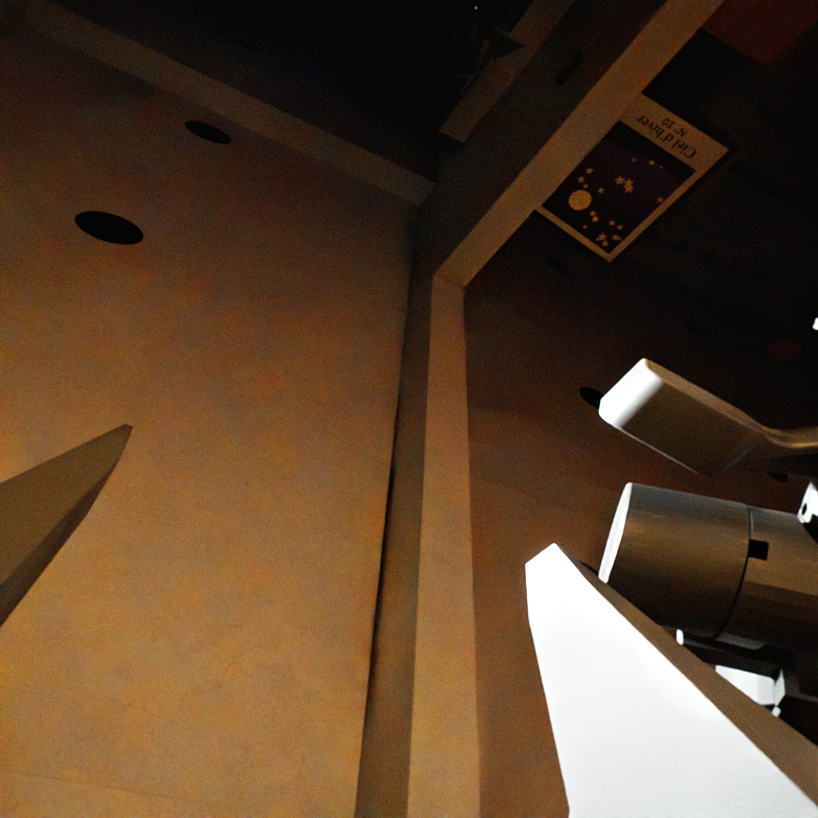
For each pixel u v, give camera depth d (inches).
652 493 10.73
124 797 44.29
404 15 374.80
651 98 109.97
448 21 389.93
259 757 56.52
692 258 272.01
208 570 67.27
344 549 76.96
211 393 86.00
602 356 186.50
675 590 9.91
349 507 82.11
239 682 60.41
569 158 108.70
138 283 95.82
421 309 119.73
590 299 215.60
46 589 58.87
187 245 108.56
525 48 145.56
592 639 5.41
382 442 93.98
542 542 116.32
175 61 146.92
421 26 328.71
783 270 274.49
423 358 104.67
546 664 5.71
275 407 89.45
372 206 154.39
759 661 10.57
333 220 139.70
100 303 89.16
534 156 108.73
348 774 58.74
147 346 87.12
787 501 171.18
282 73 174.30
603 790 4.90
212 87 150.47
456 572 72.33
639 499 10.54
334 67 228.47
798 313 288.90
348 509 81.79
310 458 85.33
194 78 149.26
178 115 143.75
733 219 259.59
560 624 5.73
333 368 101.65
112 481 69.90
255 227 122.85
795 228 261.37
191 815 45.22
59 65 135.95
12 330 78.93
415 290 130.14
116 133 125.59
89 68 141.22
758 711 4.62
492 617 98.72
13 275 85.75
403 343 116.06
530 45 145.11
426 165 171.35
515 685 91.61
